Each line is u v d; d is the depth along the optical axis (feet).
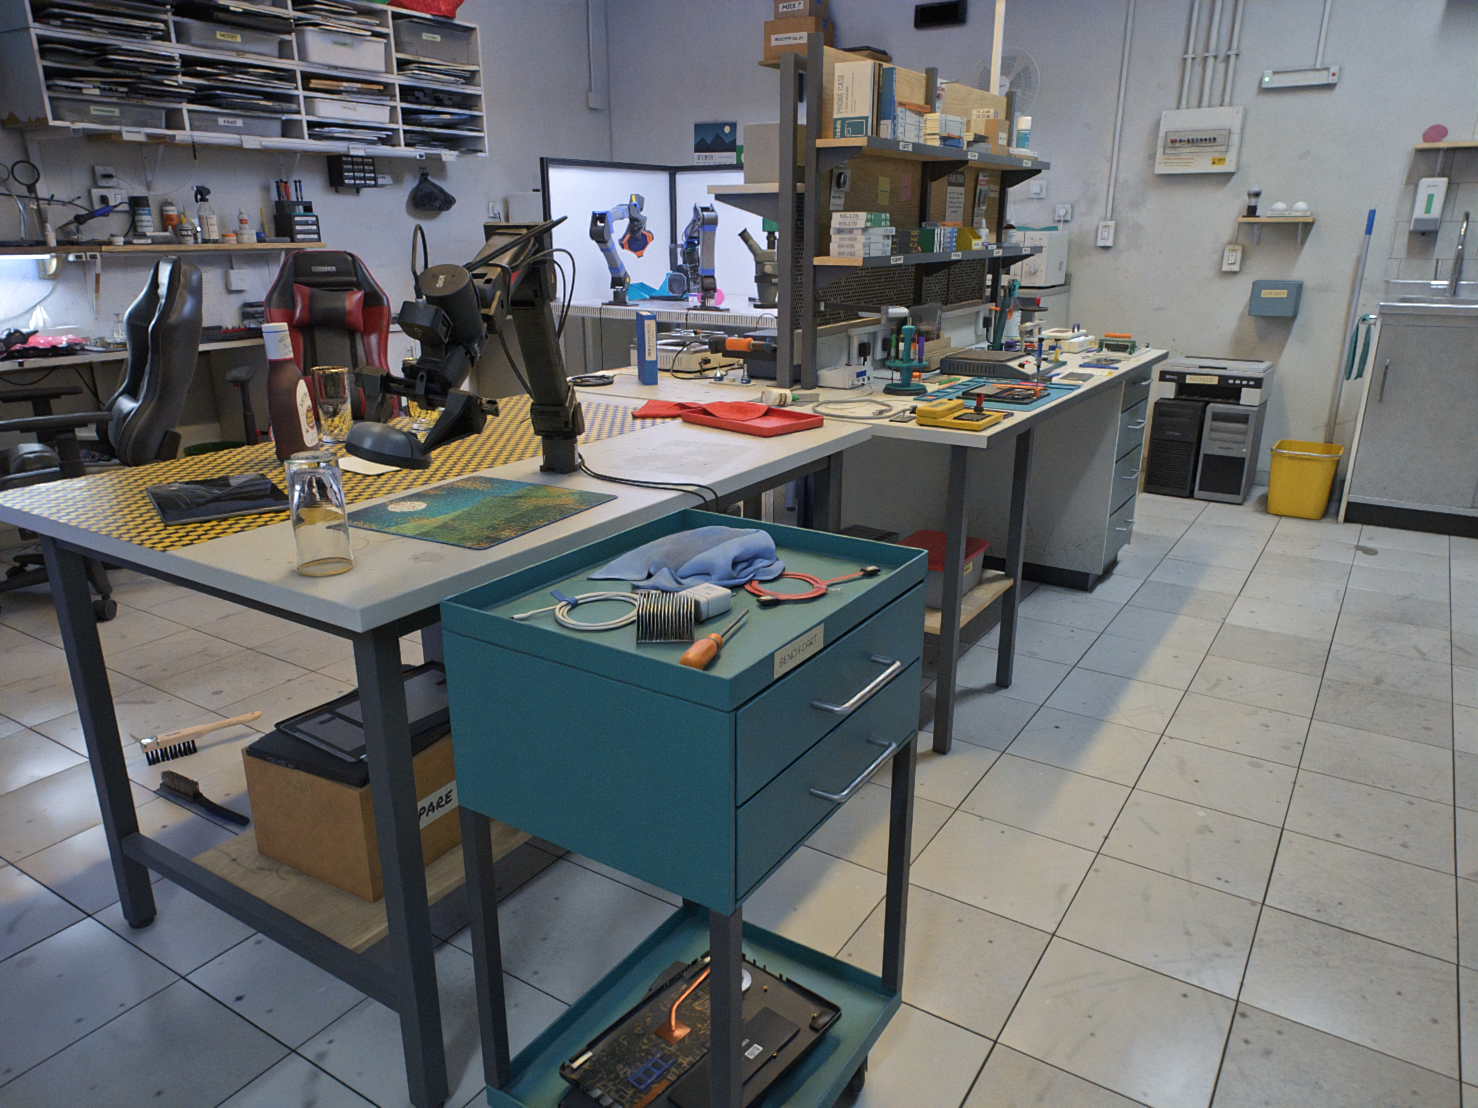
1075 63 16.198
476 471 5.810
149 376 10.902
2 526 13.113
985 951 5.908
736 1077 3.566
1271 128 15.031
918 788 7.603
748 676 3.155
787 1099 4.429
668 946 5.360
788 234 8.725
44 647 10.136
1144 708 8.856
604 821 3.525
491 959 4.159
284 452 5.869
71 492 5.351
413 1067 4.739
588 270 17.070
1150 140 15.914
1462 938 6.029
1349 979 5.701
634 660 3.246
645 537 4.662
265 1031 5.342
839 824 7.149
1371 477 13.917
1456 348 13.047
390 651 4.122
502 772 3.758
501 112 18.737
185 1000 5.547
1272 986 5.647
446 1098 4.922
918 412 7.437
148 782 7.696
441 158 16.435
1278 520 14.429
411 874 4.428
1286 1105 4.890
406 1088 4.980
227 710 8.825
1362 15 14.134
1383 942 6.002
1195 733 8.424
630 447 6.439
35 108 11.884
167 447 11.003
